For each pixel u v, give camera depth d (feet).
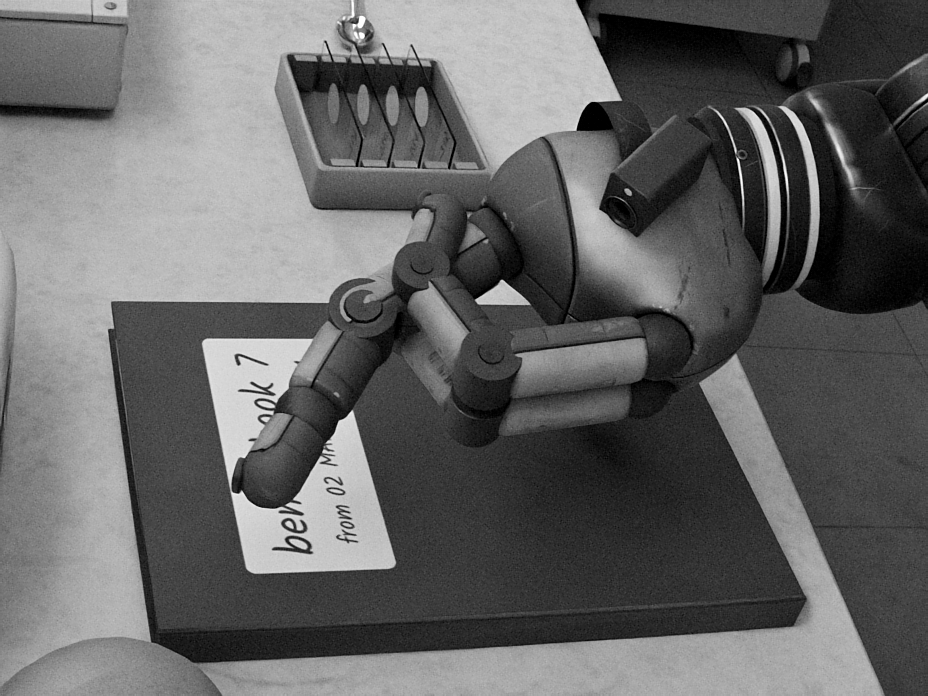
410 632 1.605
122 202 2.089
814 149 1.631
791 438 6.773
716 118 1.641
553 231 1.569
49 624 1.555
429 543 1.685
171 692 1.299
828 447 6.780
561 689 1.633
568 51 2.649
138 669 1.301
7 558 1.605
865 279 1.636
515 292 2.121
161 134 2.224
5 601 1.563
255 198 2.156
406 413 1.829
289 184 2.197
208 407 1.767
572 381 1.510
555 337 1.504
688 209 1.567
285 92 2.295
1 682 1.490
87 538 1.649
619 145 1.575
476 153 2.241
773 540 1.798
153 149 2.193
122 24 2.127
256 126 2.287
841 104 1.678
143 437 1.711
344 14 2.542
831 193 1.623
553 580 1.682
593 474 1.818
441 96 2.378
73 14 2.094
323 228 2.137
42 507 1.667
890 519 6.515
